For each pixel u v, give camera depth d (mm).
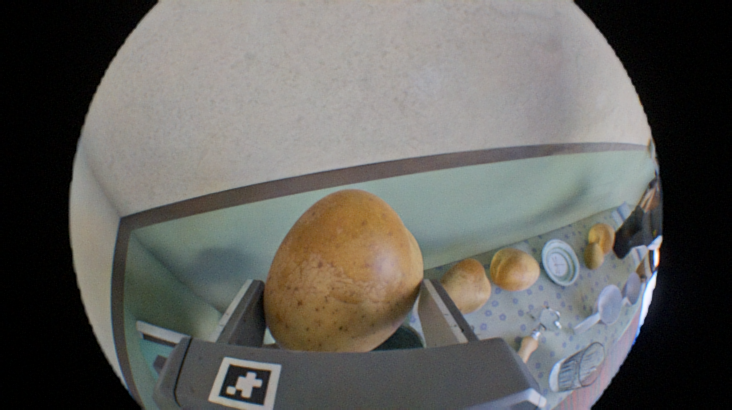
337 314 103
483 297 367
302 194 288
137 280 240
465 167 321
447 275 385
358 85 204
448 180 334
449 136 274
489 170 339
